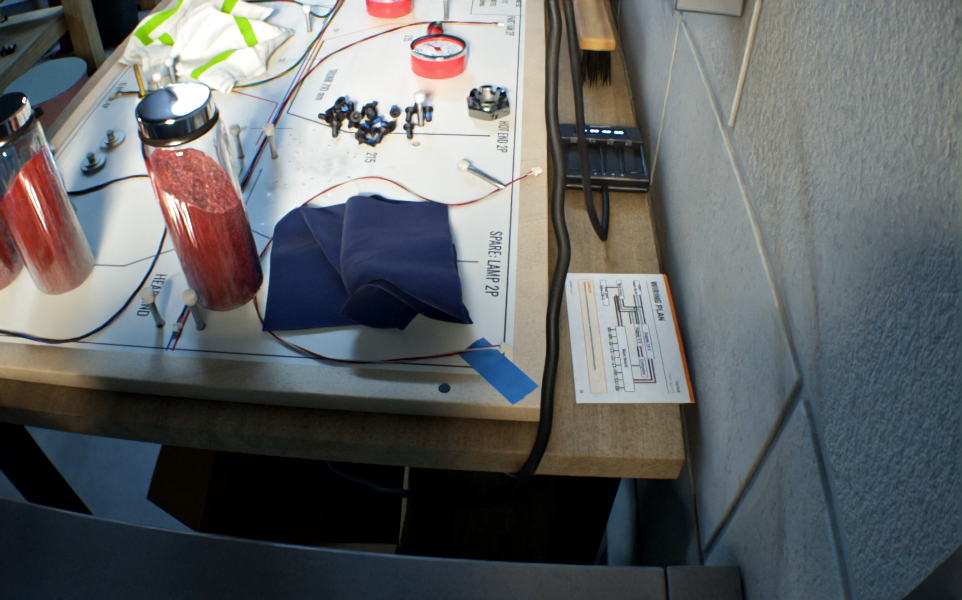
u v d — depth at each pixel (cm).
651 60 74.8
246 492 112.8
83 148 71.2
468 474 116.5
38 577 36.8
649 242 62.6
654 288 58.7
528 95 76.0
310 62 81.8
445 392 49.5
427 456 49.4
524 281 56.8
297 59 82.4
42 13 248.4
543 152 68.7
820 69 30.8
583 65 79.4
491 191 64.5
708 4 41.9
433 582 38.0
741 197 43.2
